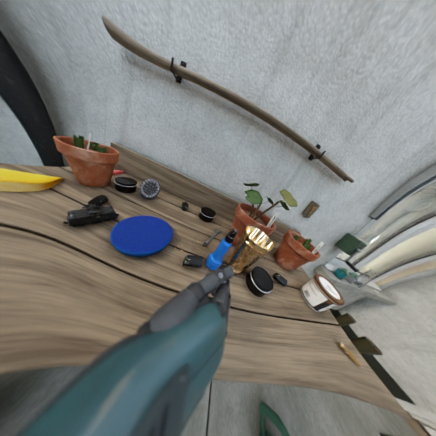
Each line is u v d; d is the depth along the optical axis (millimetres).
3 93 344
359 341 812
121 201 336
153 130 447
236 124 427
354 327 1025
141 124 436
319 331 246
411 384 766
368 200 530
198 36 302
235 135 446
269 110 396
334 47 296
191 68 343
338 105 362
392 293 916
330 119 388
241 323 202
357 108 359
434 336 752
